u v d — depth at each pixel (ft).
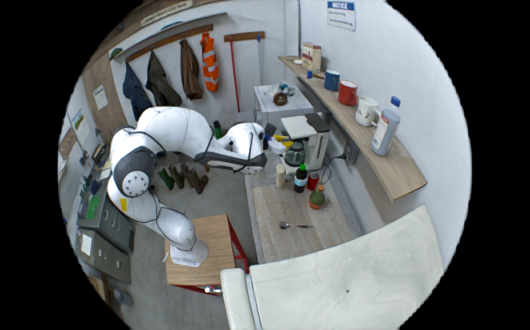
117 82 4.545
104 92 4.473
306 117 3.433
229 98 6.719
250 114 5.458
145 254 5.307
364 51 1.911
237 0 3.651
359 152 2.904
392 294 0.755
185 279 2.368
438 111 0.971
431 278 0.666
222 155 1.562
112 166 0.933
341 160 3.641
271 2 3.886
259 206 3.386
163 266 5.094
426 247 0.917
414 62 1.047
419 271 0.790
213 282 2.379
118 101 5.183
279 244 2.883
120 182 0.886
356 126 1.965
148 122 1.045
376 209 2.539
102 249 3.411
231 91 6.510
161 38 4.047
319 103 4.154
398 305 0.654
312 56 2.944
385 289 0.810
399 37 1.045
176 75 5.438
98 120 5.269
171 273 2.409
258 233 3.044
